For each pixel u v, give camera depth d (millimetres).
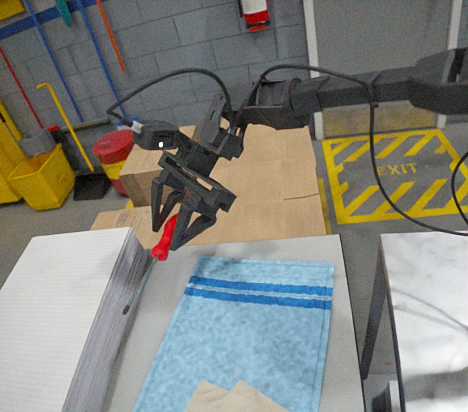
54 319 444
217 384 411
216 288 527
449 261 537
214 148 441
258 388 397
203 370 429
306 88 364
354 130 2348
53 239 585
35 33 2071
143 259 593
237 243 595
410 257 562
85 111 2476
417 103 287
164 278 569
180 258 596
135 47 2120
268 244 579
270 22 1856
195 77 2239
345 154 2225
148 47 2116
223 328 471
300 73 2156
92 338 423
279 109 394
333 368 399
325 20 1873
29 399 356
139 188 1548
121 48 2129
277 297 492
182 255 601
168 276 570
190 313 501
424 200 1763
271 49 2068
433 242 574
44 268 530
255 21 1807
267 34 2005
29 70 2261
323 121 2329
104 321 454
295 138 1459
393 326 490
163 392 415
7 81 2328
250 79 2218
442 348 435
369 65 2026
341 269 508
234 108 425
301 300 479
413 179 1906
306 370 402
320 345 422
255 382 404
